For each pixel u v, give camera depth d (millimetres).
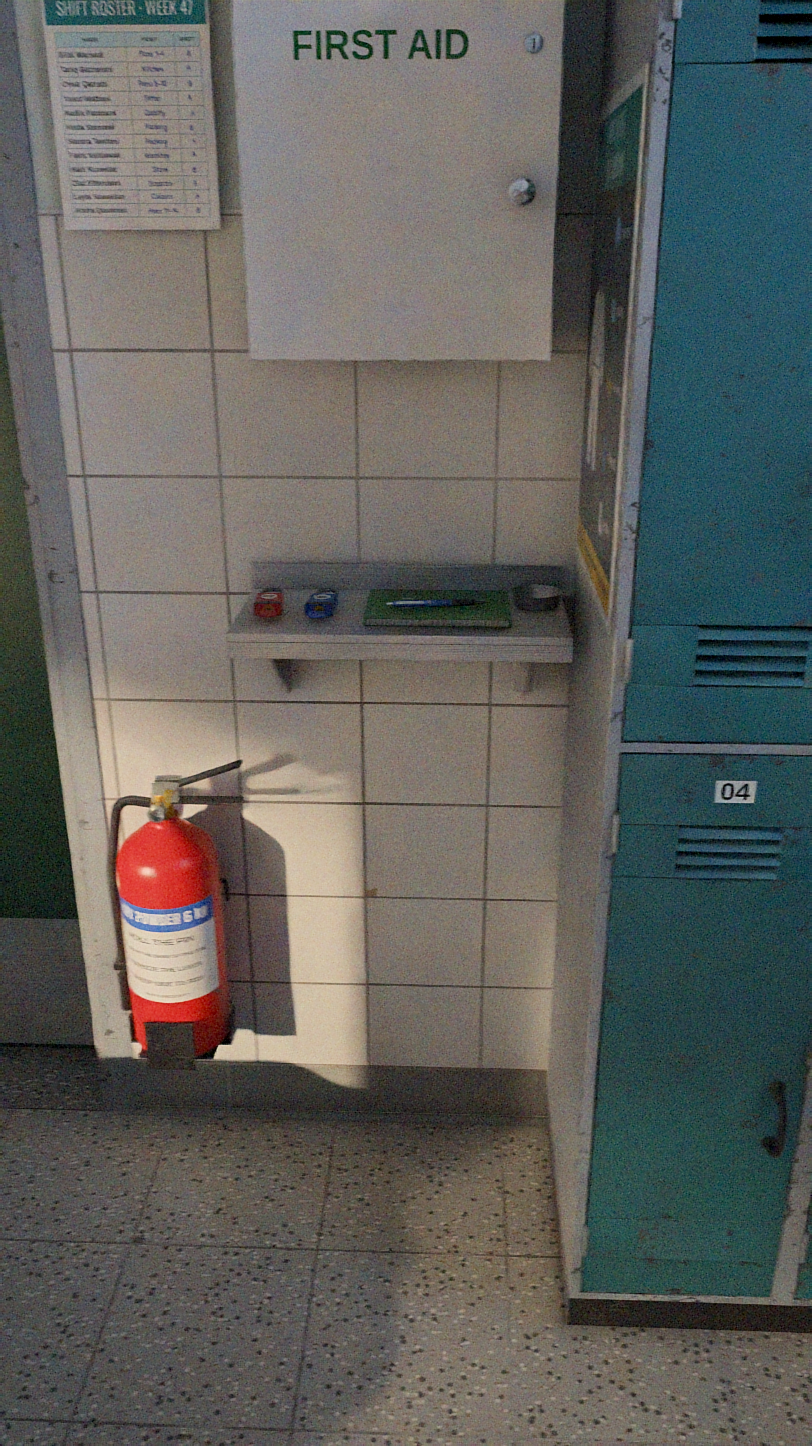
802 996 1411
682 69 1040
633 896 1367
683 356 1133
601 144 1398
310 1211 1879
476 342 1412
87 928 1949
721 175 1071
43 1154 1998
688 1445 1511
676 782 1309
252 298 1403
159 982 1775
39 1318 1690
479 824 1848
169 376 1601
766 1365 1618
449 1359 1627
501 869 1878
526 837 1854
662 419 1157
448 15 1281
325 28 1291
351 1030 2012
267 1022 2013
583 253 1520
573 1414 1550
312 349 1423
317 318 1409
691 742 1294
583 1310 1667
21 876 2106
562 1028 1768
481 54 1294
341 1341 1654
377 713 1782
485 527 1664
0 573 1887
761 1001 1417
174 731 1808
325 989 1982
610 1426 1534
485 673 1750
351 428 1618
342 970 1965
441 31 1287
